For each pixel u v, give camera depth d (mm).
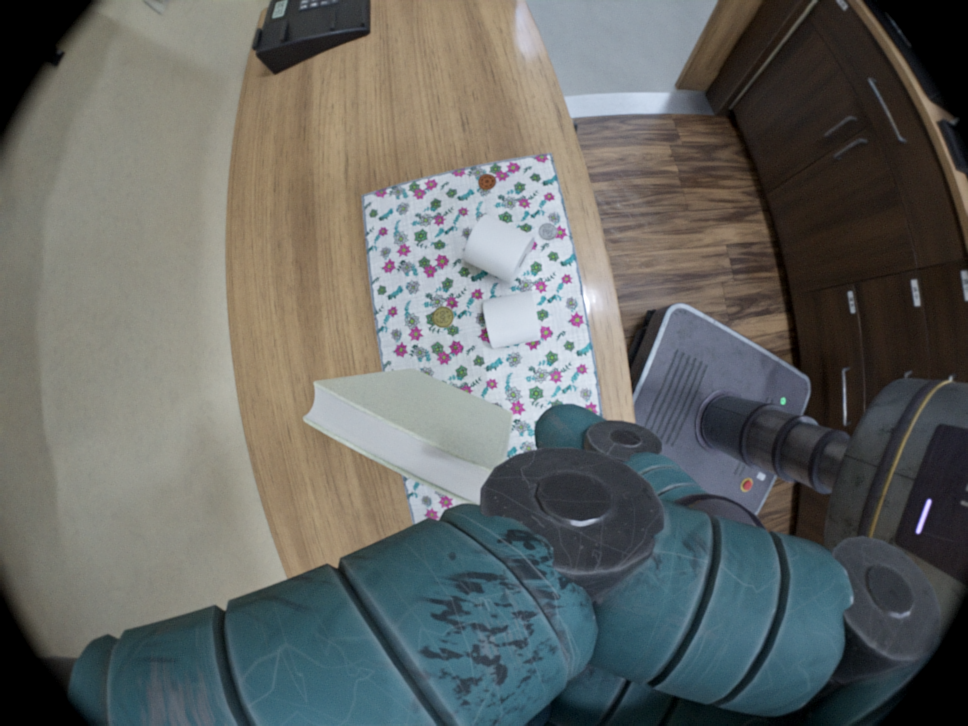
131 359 279
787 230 969
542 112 389
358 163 420
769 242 1111
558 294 396
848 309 744
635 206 1178
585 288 393
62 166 155
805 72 563
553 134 389
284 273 438
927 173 306
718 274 1149
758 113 882
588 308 394
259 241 442
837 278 770
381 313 421
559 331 397
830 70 463
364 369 427
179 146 334
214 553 342
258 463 455
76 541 160
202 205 399
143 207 289
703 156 1129
